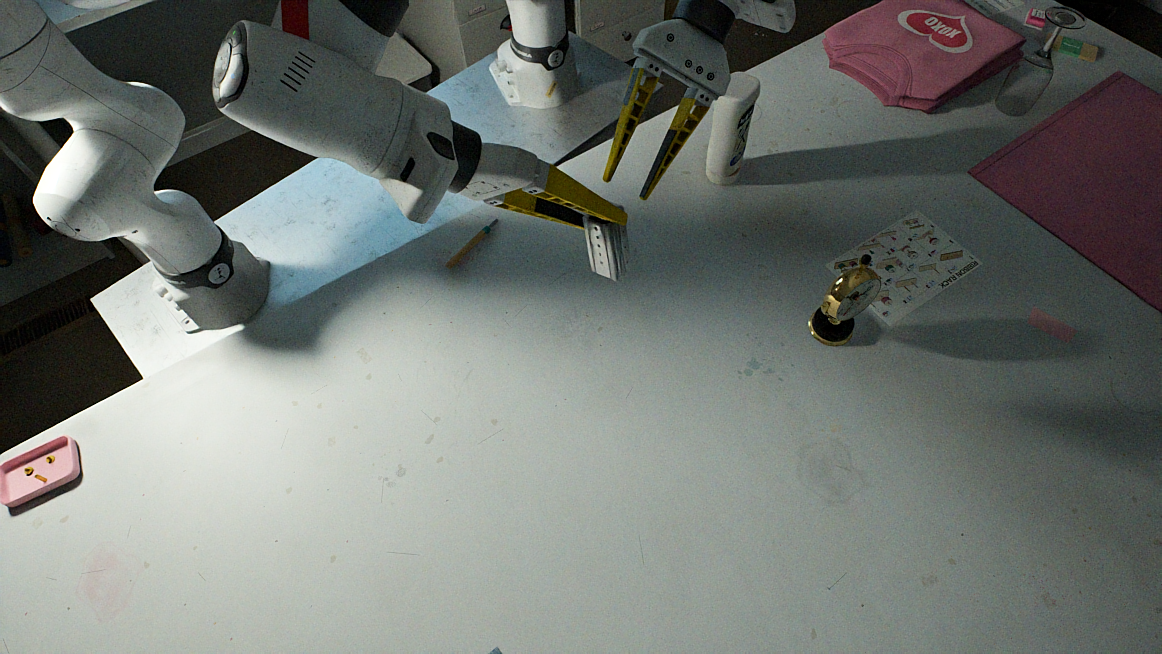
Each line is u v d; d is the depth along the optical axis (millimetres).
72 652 772
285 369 979
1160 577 784
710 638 766
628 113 699
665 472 877
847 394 932
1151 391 920
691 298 1029
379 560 824
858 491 856
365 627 782
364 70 546
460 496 867
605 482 872
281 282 1192
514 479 878
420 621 784
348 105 521
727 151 1079
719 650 759
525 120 1412
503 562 819
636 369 963
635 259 1074
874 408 919
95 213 827
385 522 850
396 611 791
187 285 1050
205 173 2353
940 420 906
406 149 555
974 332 981
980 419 905
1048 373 940
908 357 961
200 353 998
